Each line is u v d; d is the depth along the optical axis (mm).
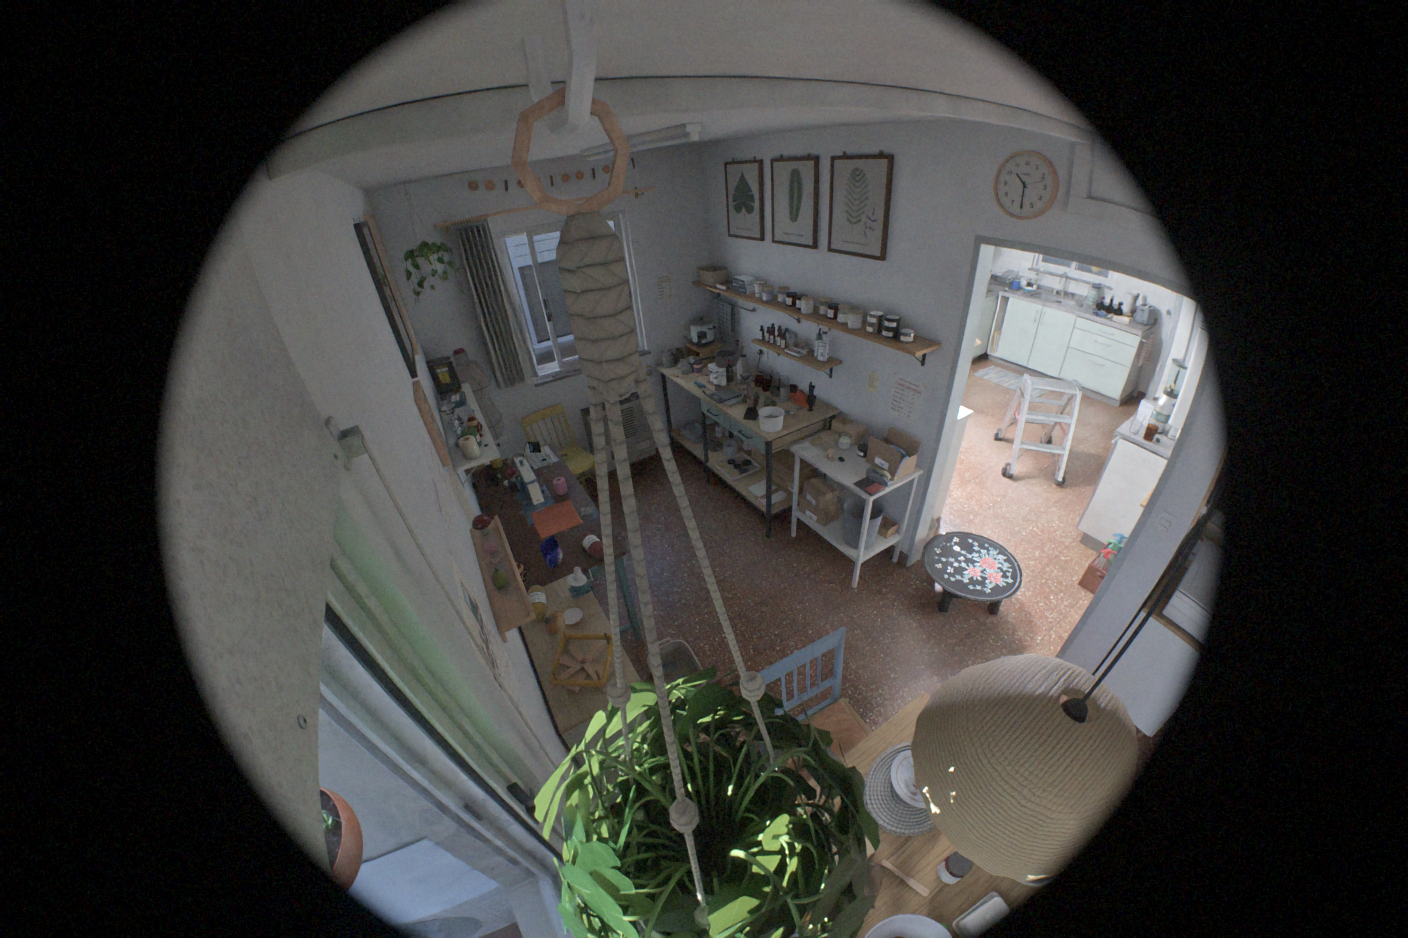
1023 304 5024
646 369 4040
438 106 547
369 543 501
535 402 3676
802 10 372
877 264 2450
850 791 357
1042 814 506
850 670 2535
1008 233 1796
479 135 1063
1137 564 1771
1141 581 1772
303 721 209
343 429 519
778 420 2901
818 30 447
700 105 715
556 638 1931
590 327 119
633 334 126
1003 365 5574
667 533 3600
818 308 2922
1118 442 2641
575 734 1657
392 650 534
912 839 1253
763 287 3091
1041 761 528
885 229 2293
